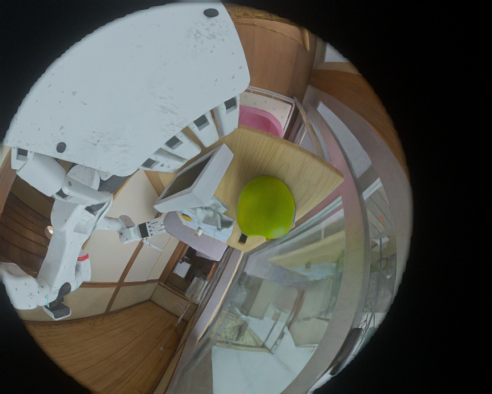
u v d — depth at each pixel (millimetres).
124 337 1028
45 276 190
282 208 140
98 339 685
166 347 1262
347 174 135
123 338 995
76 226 341
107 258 1184
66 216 266
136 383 342
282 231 147
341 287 86
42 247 1148
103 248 1096
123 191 1138
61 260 259
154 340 1318
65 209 268
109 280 1282
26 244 715
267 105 419
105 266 1174
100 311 1143
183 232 1190
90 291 964
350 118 116
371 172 83
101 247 1065
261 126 529
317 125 273
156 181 1599
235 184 244
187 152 91
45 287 162
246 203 163
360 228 88
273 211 141
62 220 257
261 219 148
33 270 333
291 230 341
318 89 203
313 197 164
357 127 99
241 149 170
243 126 145
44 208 1895
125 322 1388
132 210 1369
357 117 69
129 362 620
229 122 76
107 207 481
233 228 432
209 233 616
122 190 1121
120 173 56
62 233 269
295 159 135
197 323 1224
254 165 183
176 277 6128
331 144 193
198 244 1220
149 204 1638
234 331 342
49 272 210
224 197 301
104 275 1179
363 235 79
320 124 250
